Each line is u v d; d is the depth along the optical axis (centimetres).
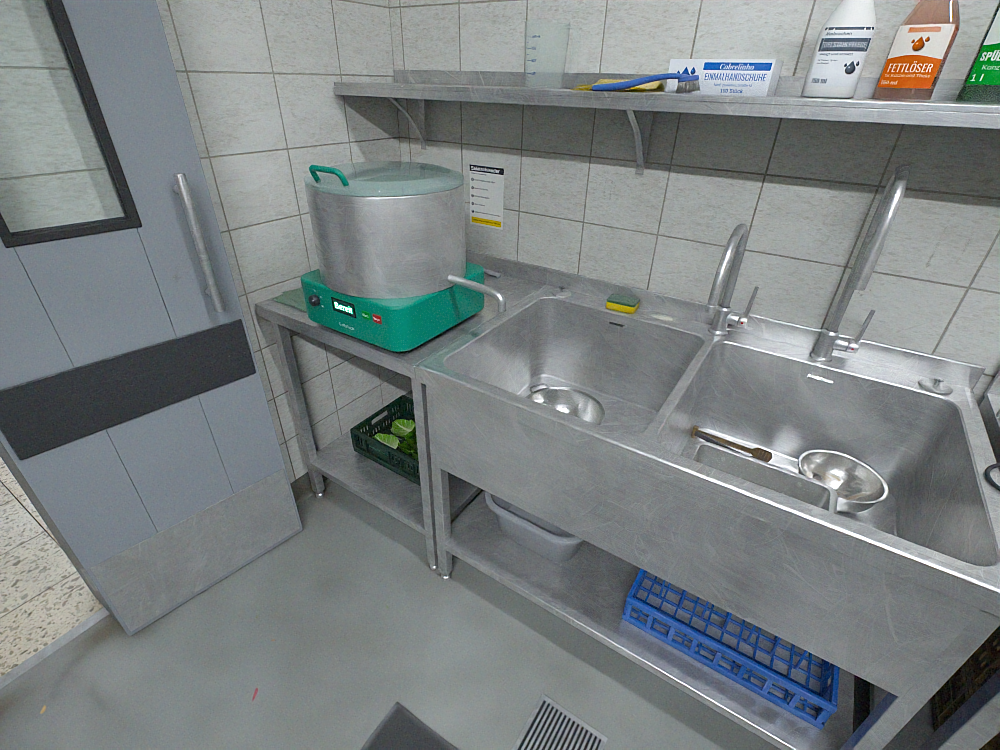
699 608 141.7
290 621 156.7
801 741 113.5
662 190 143.9
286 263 163.8
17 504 196.3
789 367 133.8
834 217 124.1
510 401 111.9
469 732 131.2
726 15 118.8
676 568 106.2
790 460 142.5
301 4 142.4
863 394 126.6
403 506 173.0
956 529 93.5
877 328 129.1
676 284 153.5
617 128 143.4
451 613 160.2
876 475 125.7
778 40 115.5
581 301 163.4
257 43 135.7
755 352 137.2
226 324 136.8
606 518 111.4
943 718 116.6
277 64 141.9
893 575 80.5
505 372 158.9
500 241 183.0
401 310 120.4
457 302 137.8
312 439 188.5
